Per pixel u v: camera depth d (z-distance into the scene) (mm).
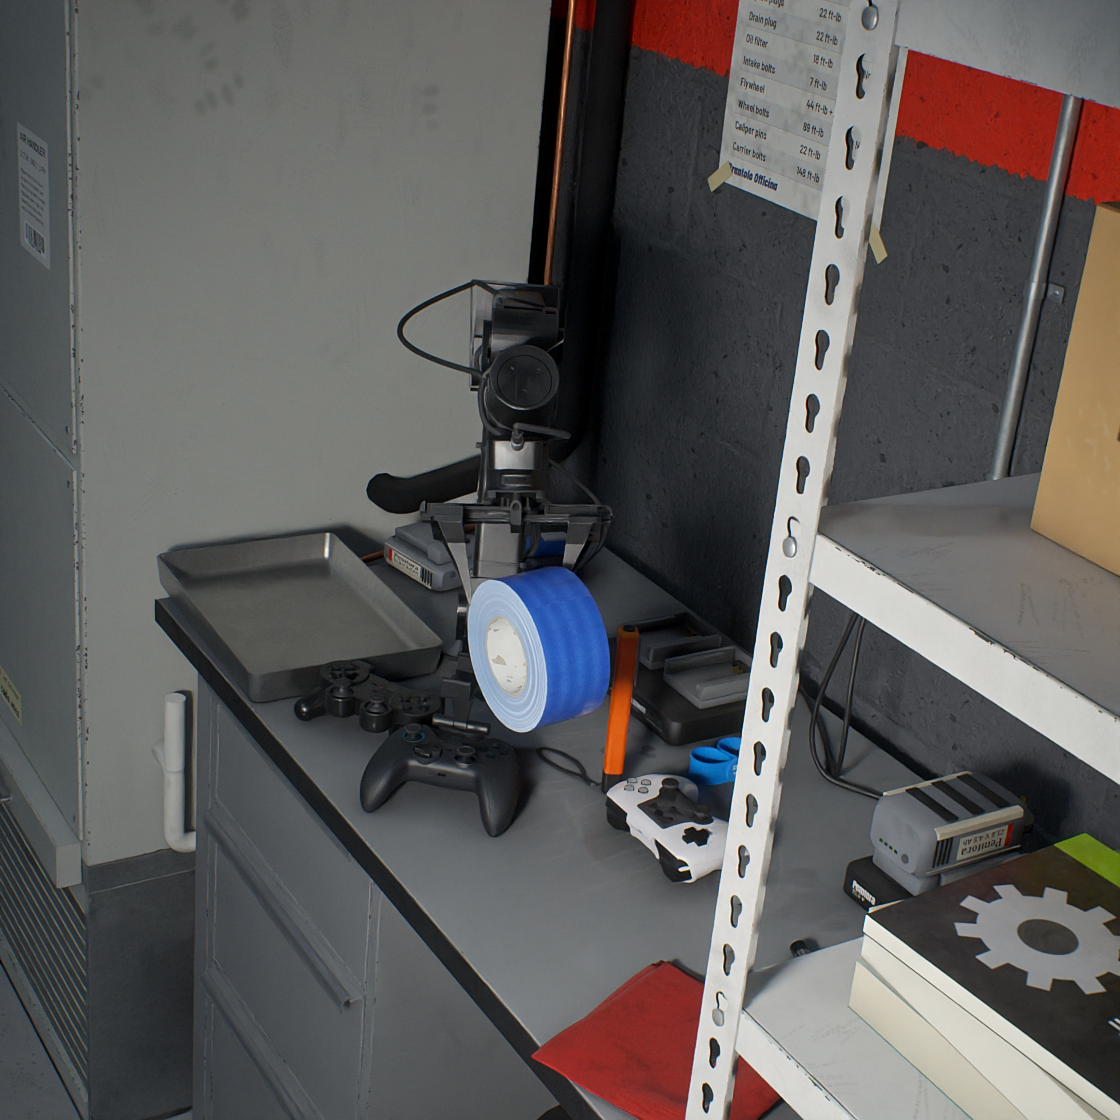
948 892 1229
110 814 2471
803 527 1104
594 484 2606
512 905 1732
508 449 1621
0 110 2311
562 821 1872
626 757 2000
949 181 1929
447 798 1891
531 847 1824
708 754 1986
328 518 2465
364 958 1949
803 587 1112
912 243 1989
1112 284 1054
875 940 1194
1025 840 1971
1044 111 1806
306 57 2196
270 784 2117
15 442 2469
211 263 2237
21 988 2914
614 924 1720
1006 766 1980
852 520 1124
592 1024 1569
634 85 2386
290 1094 2175
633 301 2458
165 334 2242
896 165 1993
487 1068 2078
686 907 1756
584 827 1866
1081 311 1076
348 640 2179
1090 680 956
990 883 1243
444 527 1678
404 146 2308
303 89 2210
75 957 2612
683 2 2273
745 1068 1536
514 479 1689
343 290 2343
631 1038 1561
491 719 2048
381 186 2313
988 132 1873
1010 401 1869
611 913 1735
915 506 1155
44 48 2126
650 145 2375
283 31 2169
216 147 2183
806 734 2085
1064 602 1043
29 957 2848
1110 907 1231
